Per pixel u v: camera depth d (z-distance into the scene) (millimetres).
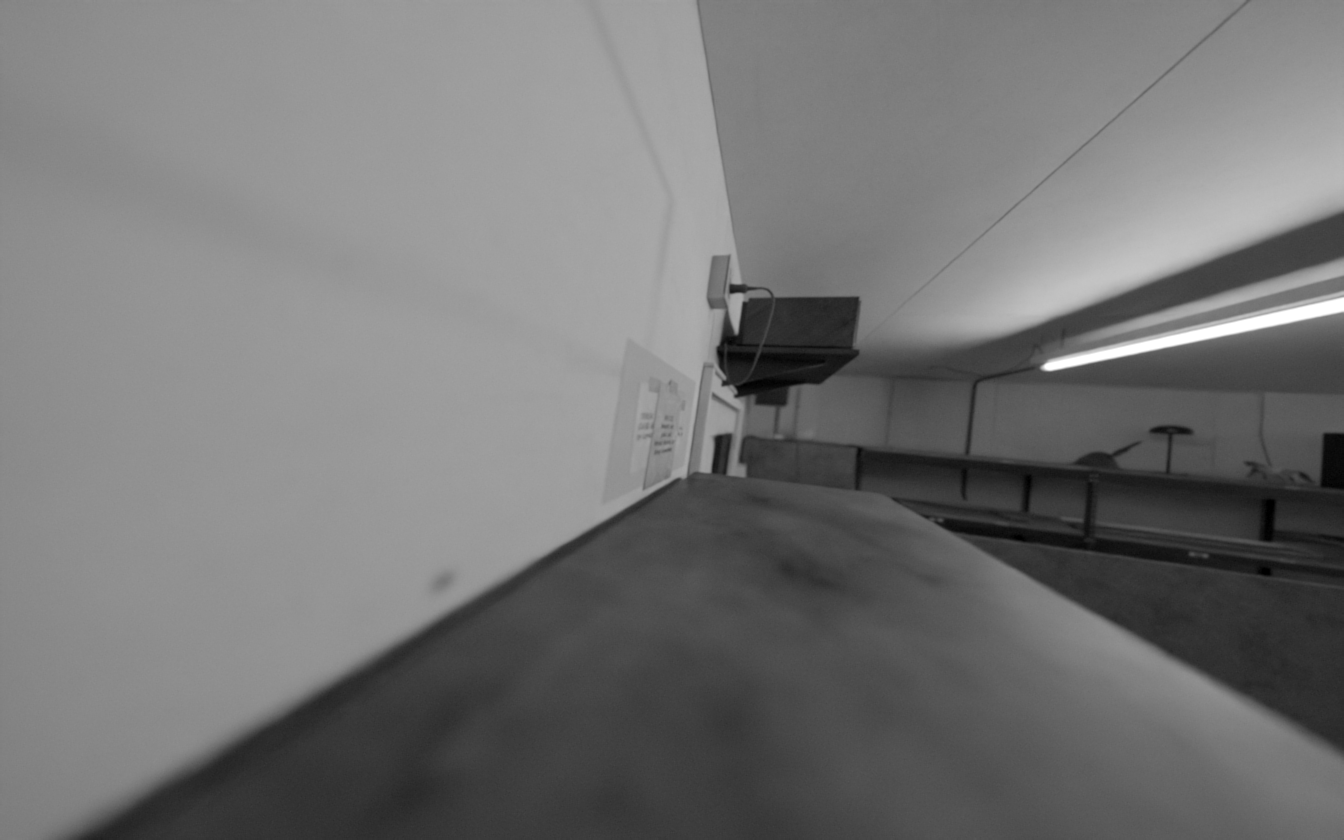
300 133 95
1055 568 1841
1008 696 126
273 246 93
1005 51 405
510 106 161
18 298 63
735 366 870
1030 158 552
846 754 98
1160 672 147
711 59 442
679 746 96
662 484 508
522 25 161
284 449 100
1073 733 112
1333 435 1844
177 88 76
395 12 112
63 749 73
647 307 360
